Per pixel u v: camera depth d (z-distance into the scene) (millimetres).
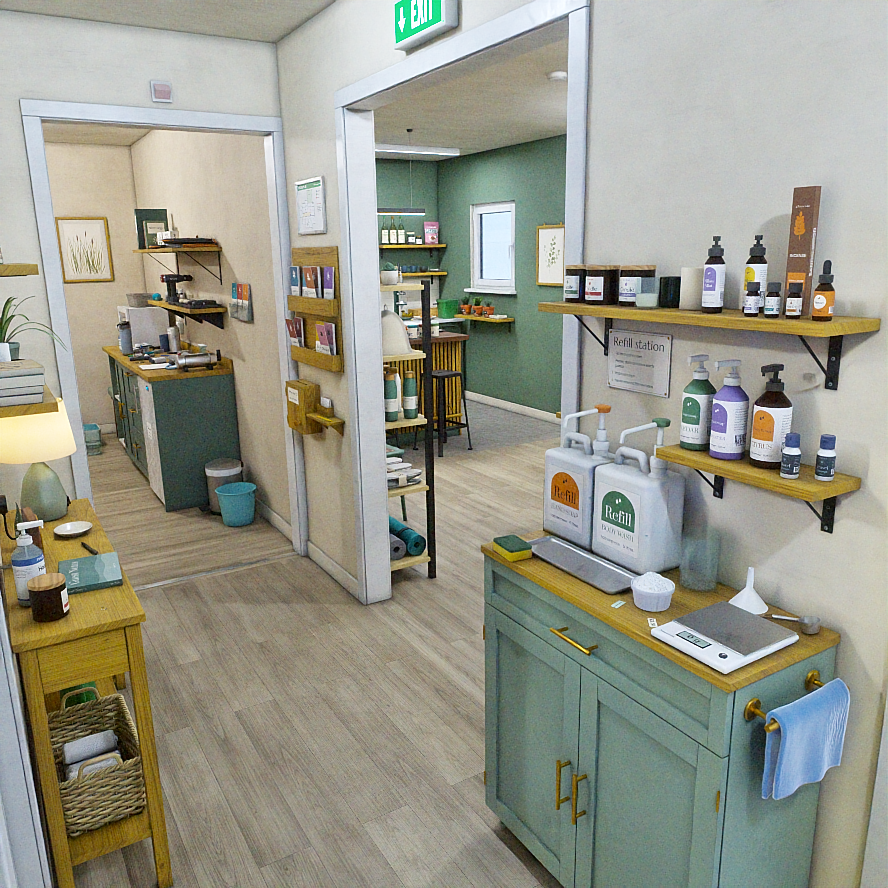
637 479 1759
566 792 1839
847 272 1415
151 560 4215
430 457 3758
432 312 8500
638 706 1573
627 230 1869
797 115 1454
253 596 3748
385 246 8142
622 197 1867
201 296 5475
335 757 2541
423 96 4919
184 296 5853
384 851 2139
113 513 4998
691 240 1708
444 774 2449
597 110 1897
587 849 1799
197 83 3478
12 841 1691
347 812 2291
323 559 4028
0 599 1586
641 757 1599
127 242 7026
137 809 2036
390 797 2350
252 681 3003
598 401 2046
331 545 3935
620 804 1681
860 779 1540
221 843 2179
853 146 1372
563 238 6846
